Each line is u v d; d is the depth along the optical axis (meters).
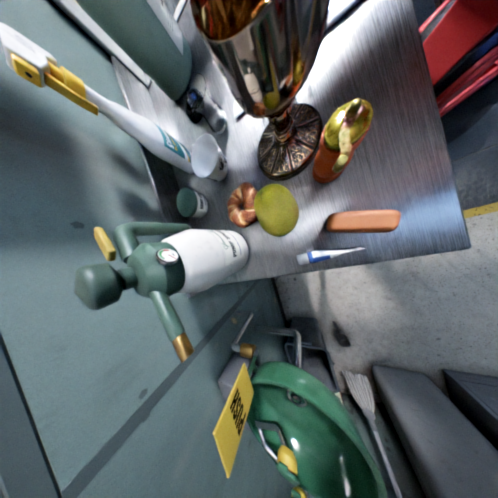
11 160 0.179
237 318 0.547
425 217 0.176
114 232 0.165
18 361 0.149
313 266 0.259
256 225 0.306
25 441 0.141
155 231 0.216
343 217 0.182
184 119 0.360
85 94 0.192
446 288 0.707
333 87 0.199
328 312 1.035
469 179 0.614
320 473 0.279
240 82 0.105
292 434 0.338
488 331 0.661
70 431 0.166
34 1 0.242
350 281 0.925
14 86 0.197
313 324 1.013
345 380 1.060
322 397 0.240
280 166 0.238
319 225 0.241
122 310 0.238
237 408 0.208
